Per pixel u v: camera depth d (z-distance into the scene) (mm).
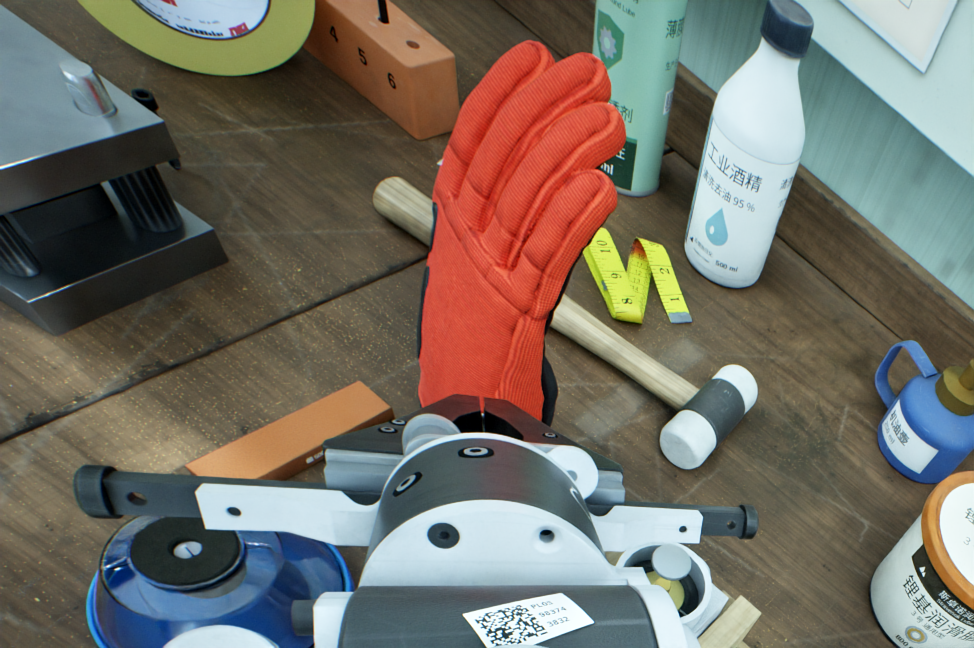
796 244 596
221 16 419
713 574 425
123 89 405
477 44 551
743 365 516
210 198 397
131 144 312
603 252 485
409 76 445
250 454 334
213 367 356
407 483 147
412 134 478
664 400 450
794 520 470
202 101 423
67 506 304
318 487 173
